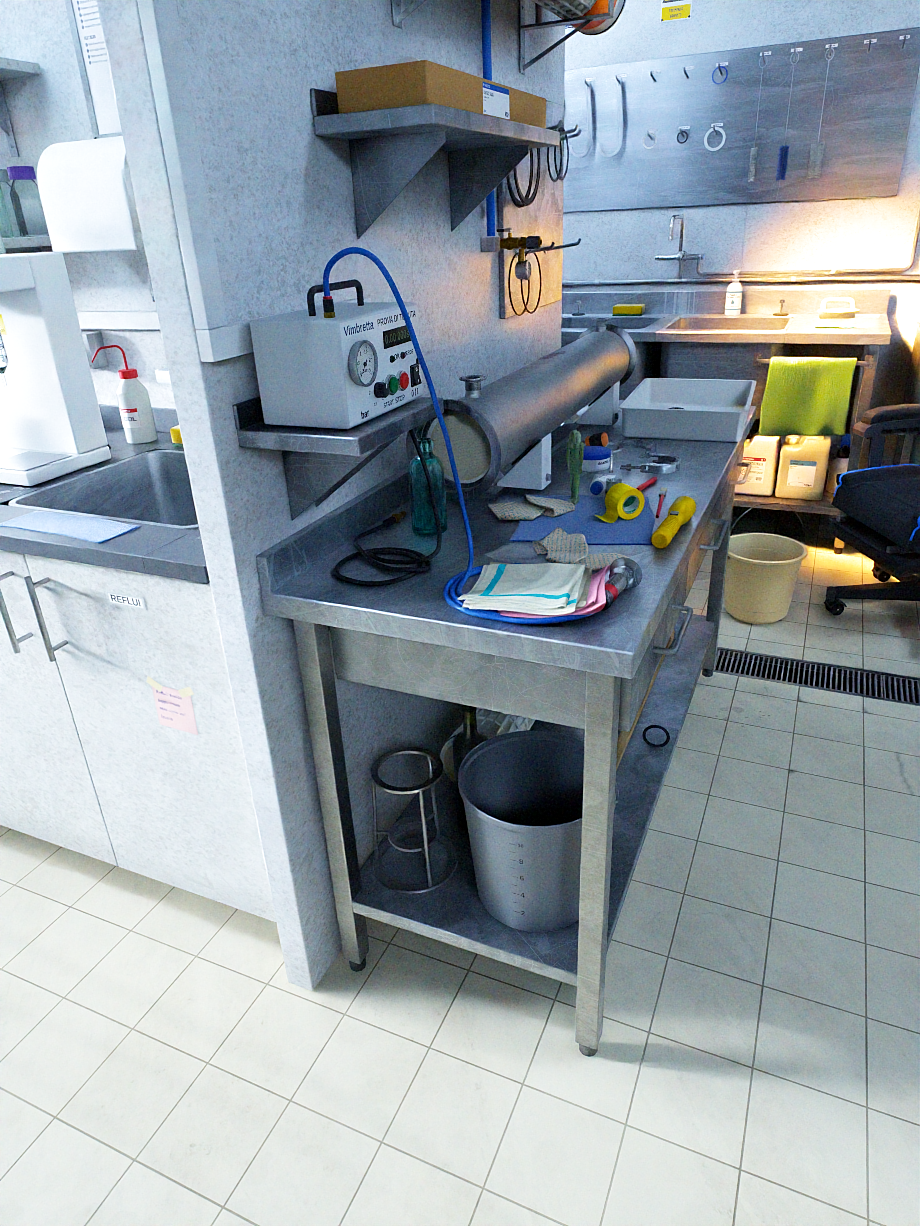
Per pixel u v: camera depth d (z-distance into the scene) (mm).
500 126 1325
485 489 1420
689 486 1612
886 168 3307
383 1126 1337
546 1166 1269
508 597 1133
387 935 1695
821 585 3145
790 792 2049
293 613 1227
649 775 1820
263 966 1638
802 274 3598
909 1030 1449
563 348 1945
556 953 1393
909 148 3262
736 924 1680
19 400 1726
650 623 1096
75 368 1681
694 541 1404
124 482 1804
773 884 1775
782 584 2778
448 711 2015
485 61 1640
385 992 1570
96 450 1761
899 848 1856
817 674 2614
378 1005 1544
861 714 2345
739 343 3283
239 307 1105
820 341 3081
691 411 1889
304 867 1479
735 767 2150
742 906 1723
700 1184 1236
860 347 3625
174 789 1556
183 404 1094
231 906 1647
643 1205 1214
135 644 1419
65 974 1642
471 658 1212
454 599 1167
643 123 3593
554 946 1406
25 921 1774
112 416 2083
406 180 1269
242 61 1044
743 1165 1258
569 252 3963
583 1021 1391
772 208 3541
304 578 1277
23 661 1584
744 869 1818
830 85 3269
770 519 3828
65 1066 1459
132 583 1355
